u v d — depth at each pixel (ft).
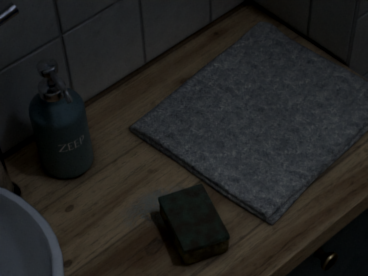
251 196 3.533
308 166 3.621
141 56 3.973
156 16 3.871
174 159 3.686
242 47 4.049
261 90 3.891
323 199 3.565
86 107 3.887
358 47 4.007
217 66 3.987
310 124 3.767
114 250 3.432
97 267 3.386
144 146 3.747
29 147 3.754
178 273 3.364
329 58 4.049
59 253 2.952
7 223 3.178
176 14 3.962
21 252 3.191
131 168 3.676
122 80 3.984
